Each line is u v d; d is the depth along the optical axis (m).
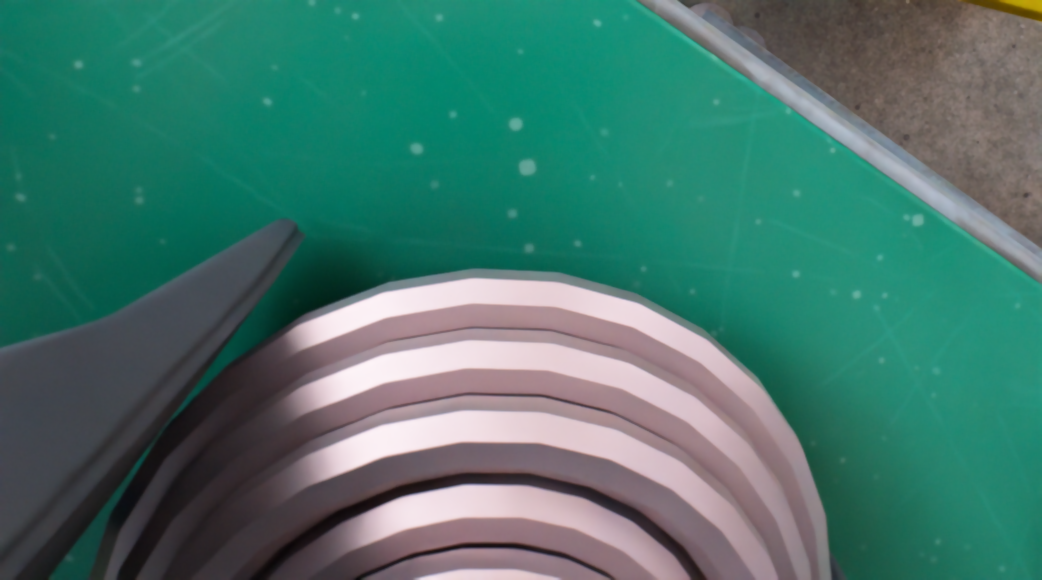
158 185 0.087
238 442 0.067
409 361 0.069
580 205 0.094
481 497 0.066
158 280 0.088
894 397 0.103
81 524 0.060
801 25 0.942
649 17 0.093
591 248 0.095
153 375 0.056
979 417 0.105
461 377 0.069
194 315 0.063
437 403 0.067
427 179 0.091
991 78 0.984
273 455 0.067
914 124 0.976
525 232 0.093
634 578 0.068
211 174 0.088
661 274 0.096
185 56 0.086
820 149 0.098
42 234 0.086
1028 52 0.987
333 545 0.065
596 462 0.066
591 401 0.071
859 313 0.101
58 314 0.087
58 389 0.050
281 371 0.071
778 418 0.080
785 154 0.097
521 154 0.092
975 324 0.103
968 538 0.107
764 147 0.096
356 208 0.090
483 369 0.069
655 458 0.068
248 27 0.087
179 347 0.060
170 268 0.088
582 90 0.093
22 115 0.084
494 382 0.069
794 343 0.100
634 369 0.072
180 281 0.066
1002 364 0.104
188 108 0.087
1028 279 0.104
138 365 0.056
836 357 0.101
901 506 0.105
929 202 0.102
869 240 0.100
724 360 0.079
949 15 0.967
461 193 0.092
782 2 0.935
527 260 0.094
